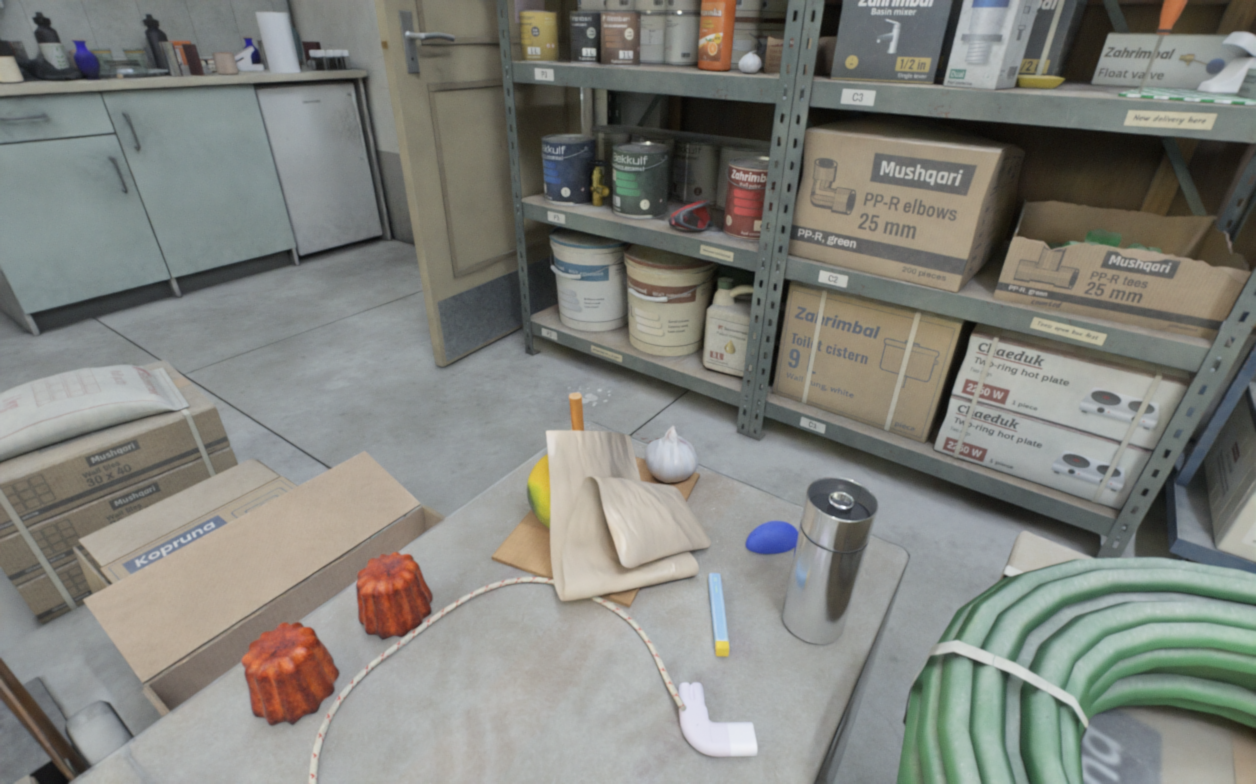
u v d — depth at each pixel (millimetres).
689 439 1852
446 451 1778
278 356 2262
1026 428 1430
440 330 2134
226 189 2722
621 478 511
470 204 2085
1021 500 1473
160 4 2770
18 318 2415
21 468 1150
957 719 269
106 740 859
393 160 3226
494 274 2279
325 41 3151
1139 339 1210
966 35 1195
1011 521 1564
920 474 1724
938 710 280
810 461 1768
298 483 1644
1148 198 1596
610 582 475
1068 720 274
